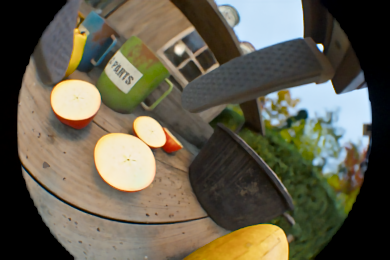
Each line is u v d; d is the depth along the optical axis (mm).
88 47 101
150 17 603
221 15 168
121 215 66
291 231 371
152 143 183
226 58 326
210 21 207
